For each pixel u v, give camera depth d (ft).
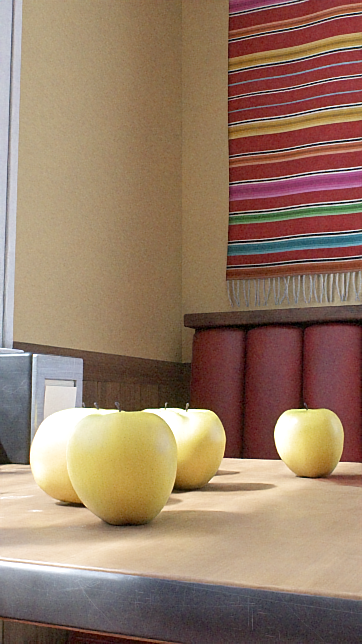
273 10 6.109
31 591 1.208
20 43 4.135
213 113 6.277
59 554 1.273
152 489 1.546
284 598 1.040
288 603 1.034
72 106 4.733
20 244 4.150
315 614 1.018
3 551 1.299
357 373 5.198
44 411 3.226
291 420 2.587
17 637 3.947
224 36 6.314
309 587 1.046
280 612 1.038
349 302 5.626
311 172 5.809
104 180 5.076
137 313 5.442
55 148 4.527
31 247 4.246
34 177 4.306
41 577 1.203
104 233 5.041
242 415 5.525
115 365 5.054
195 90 6.373
